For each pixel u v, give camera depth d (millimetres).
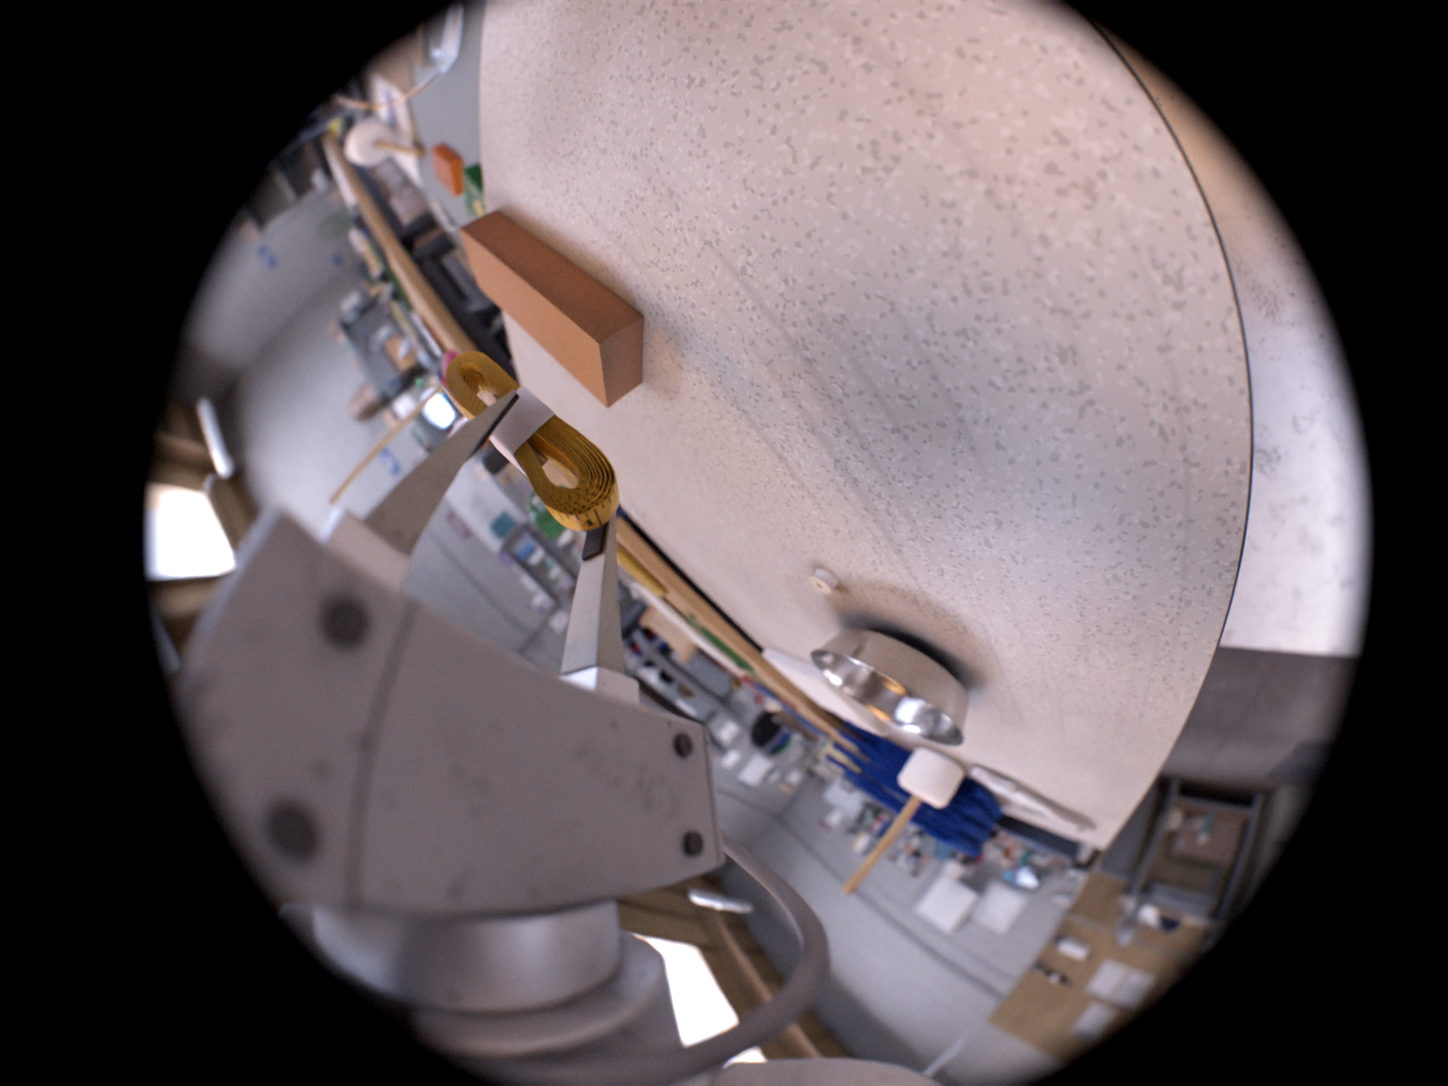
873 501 164
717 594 607
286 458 2066
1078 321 56
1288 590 71
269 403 1781
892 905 3147
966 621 181
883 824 4148
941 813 469
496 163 112
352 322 2451
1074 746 187
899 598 214
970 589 160
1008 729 246
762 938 3553
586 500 108
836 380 125
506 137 92
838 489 176
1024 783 330
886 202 64
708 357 161
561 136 85
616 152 86
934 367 95
